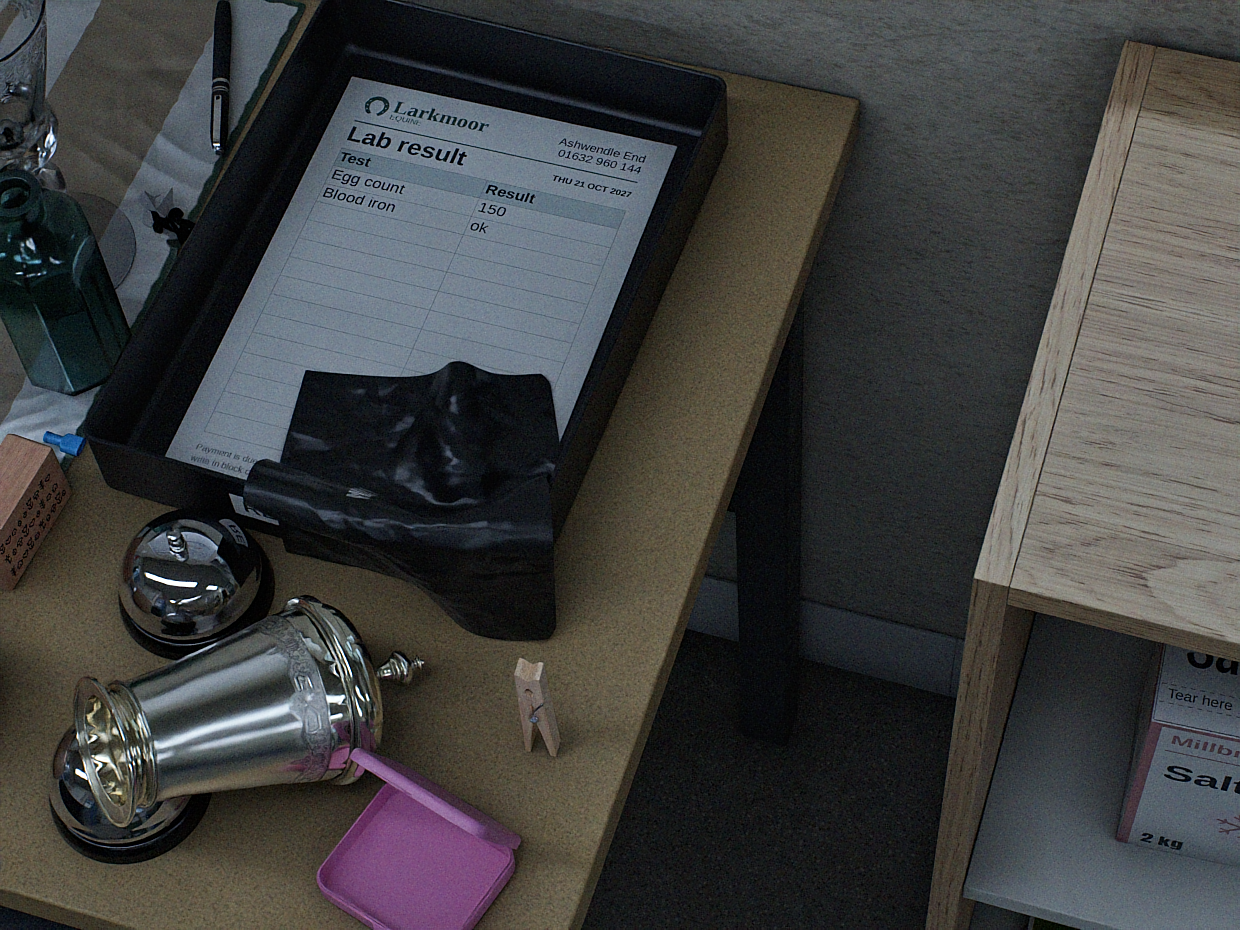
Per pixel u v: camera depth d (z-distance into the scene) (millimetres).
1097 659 1600
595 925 1986
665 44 1495
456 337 1391
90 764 1196
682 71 1425
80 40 1535
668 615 1293
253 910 1216
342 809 1243
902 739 2060
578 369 1375
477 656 1286
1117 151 1317
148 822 1217
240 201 1427
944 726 2064
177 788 1168
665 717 2083
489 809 1239
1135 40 1366
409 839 1230
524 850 1226
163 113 1500
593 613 1296
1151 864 1522
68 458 1367
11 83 1268
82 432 1376
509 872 1210
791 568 1827
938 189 1529
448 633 1295
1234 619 1162
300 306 1409
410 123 1478
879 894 1987
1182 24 1344
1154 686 1421
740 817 2030
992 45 1406
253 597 1291
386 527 1245
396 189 1451
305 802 1247
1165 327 1254
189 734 1159
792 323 1556
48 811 1252
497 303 1402
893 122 1489
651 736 2074
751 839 2019
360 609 1305
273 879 1225
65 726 1277
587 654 1283
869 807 2028
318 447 1353
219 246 1416
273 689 1176
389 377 1375
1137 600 1170
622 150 1458
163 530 1285
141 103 1505
